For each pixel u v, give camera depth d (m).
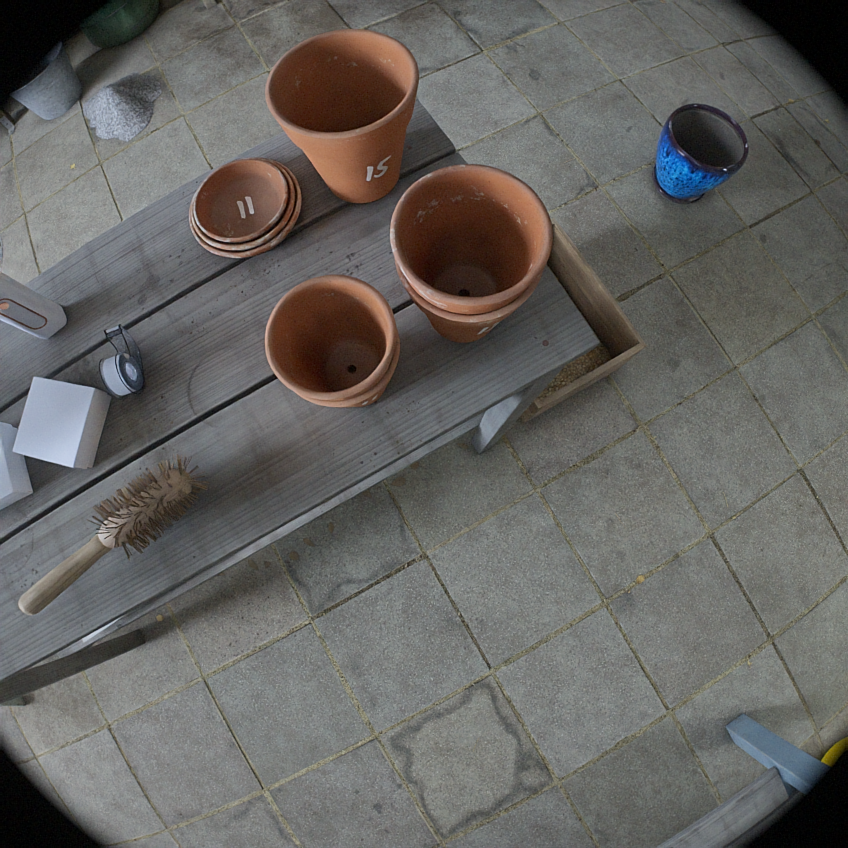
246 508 0.482
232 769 1.155
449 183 0.382
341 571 1.242
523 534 1.243
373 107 0.500
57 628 0.465
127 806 1.136
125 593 0.470
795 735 1.109
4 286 0.429
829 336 1.310
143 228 0.547
